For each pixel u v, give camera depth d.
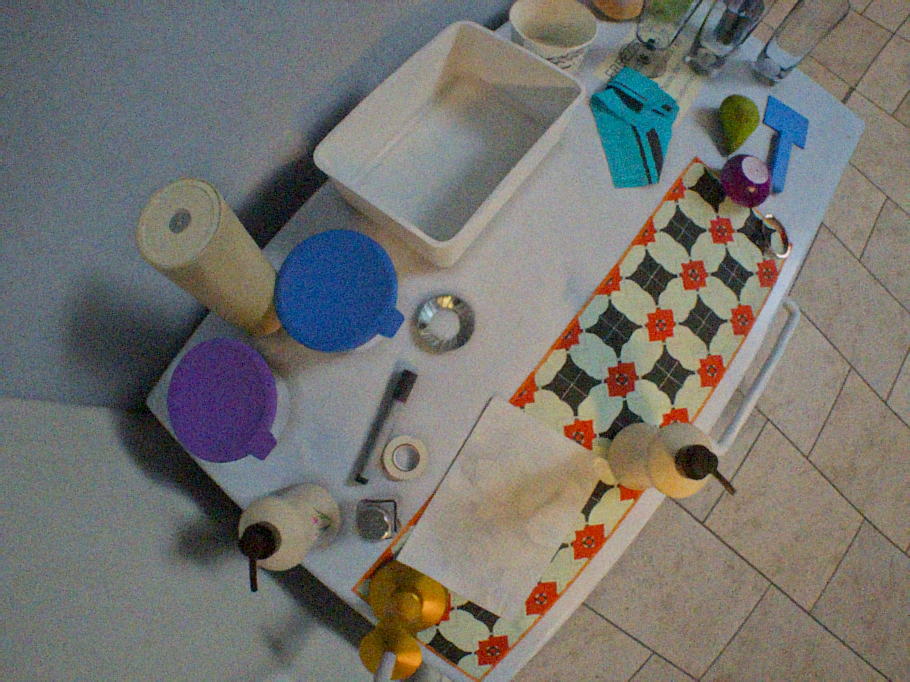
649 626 1.283
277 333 0.551
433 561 0.508
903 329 1.446
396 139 0.590
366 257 0.481
